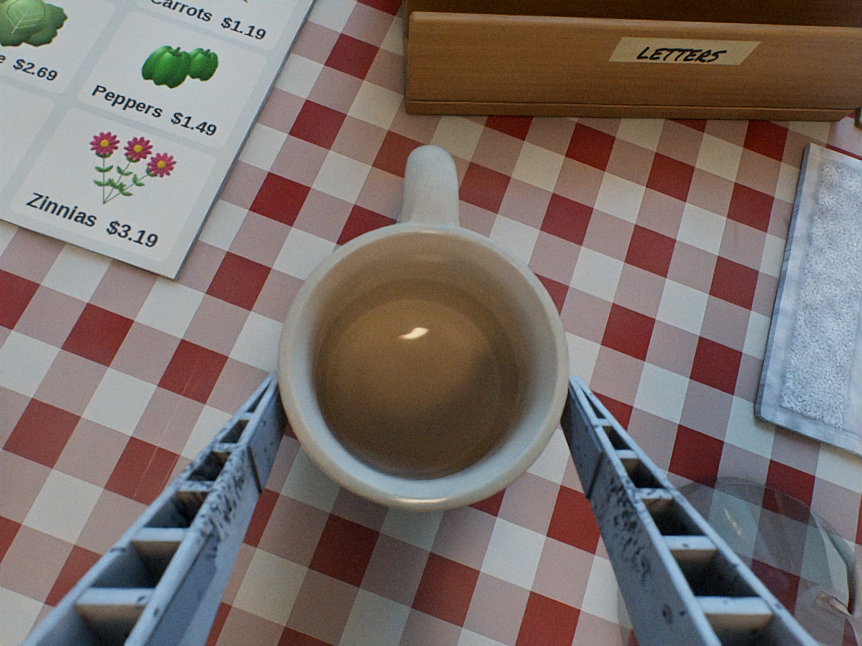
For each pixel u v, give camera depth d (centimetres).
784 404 22.9
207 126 23.9
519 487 21.5
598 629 20.4
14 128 23.1
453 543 20.7
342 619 19.7
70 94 23.7
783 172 26.5
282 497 20.6
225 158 23.6
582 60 22.0
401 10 27.0
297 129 24.7
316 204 23.8
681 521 9.3
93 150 23.2
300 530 20.3
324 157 24.5
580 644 20.2
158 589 7.5
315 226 23.6
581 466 12.0
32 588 19.1
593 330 23.5
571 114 25.8
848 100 25.6
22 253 22.1
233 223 23.3
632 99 24.8
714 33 20.8
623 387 22.9
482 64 22.0
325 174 24.3
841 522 22.3
